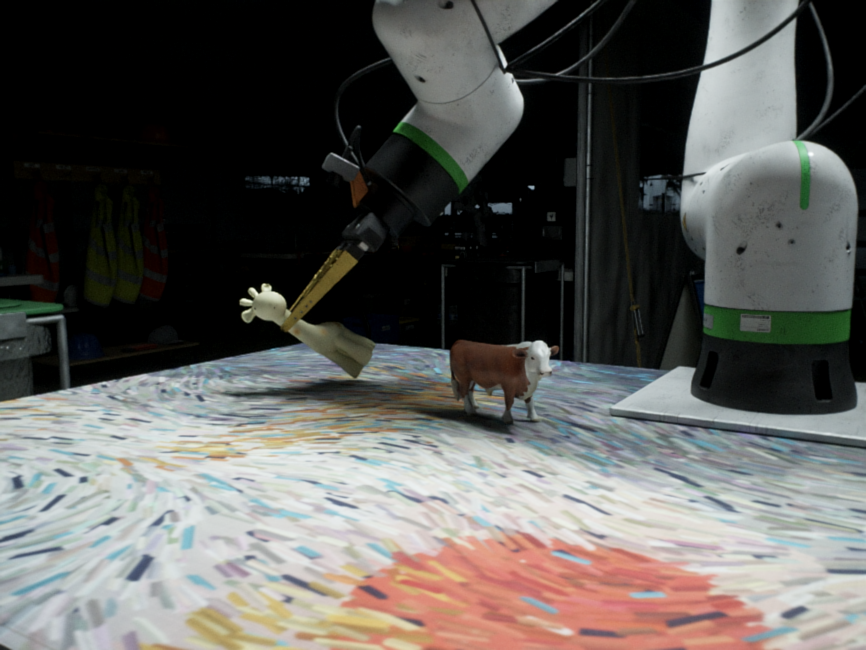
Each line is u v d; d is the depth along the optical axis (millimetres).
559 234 4061
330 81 9185
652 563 425
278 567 423
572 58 9762
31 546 453
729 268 743
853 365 5210
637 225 4186
